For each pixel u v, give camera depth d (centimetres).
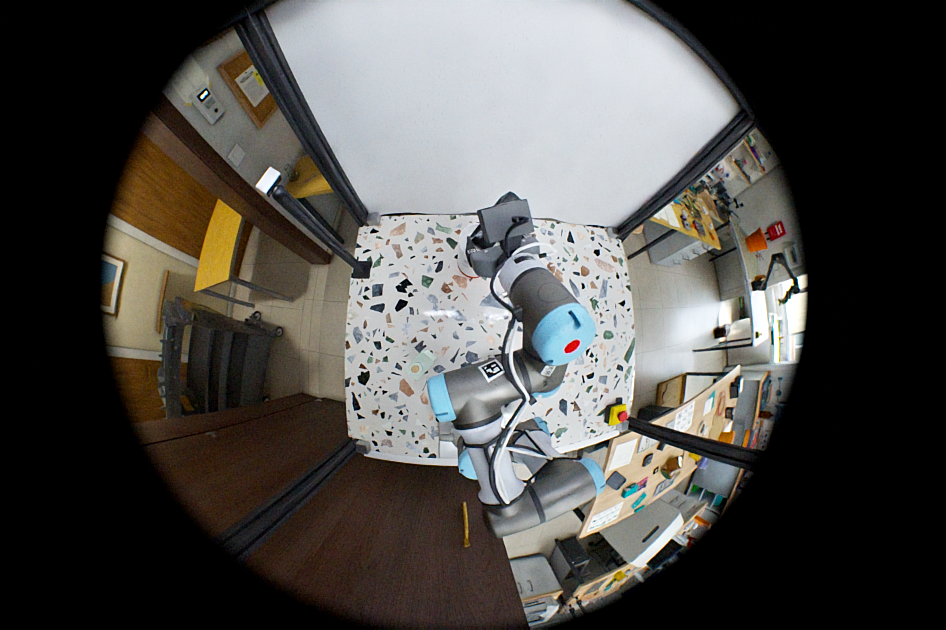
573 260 70.8
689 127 18.3
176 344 41.2
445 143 43.9
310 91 23.8
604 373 61.0
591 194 56.2
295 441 58.9
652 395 128.1
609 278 69.4
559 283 21.4
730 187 91.2
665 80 12.4
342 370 137.3
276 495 17.2
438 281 68.6
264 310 146.3
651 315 146.9
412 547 22.3
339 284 152.4
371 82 25.7
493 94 30.1
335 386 134.1
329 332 143.7
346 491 39.6
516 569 67.1
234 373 98.2
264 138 62.2
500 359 25.1
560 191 58.0
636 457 55.2
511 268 26.3
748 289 61.5
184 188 62.6
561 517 100.6
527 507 16.6
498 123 37.6
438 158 49.0
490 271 32.6
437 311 66.4
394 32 16.1
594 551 69.8
